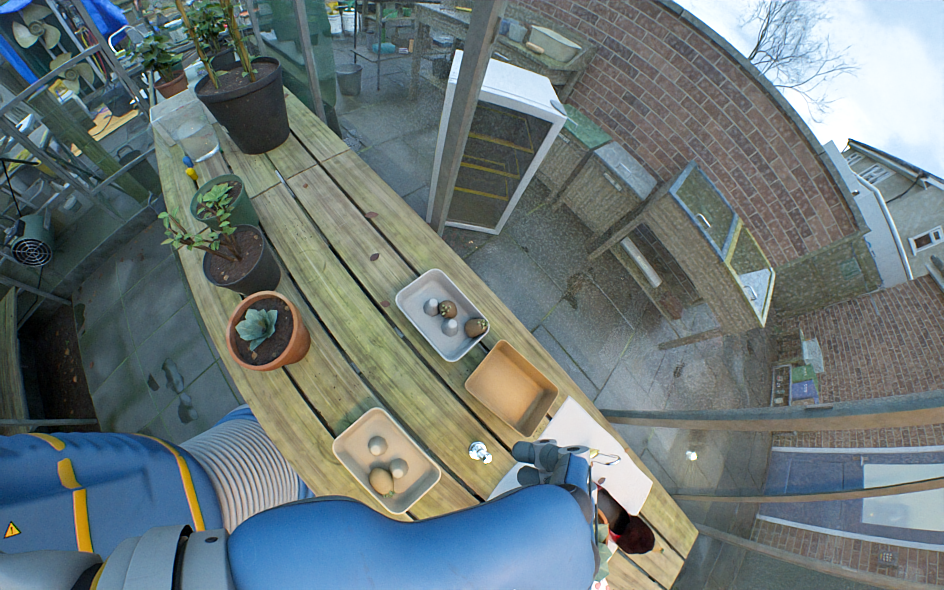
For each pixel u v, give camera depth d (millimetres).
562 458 157
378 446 322
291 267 402
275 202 432
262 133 413
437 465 332
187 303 931
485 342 450
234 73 320
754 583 933
